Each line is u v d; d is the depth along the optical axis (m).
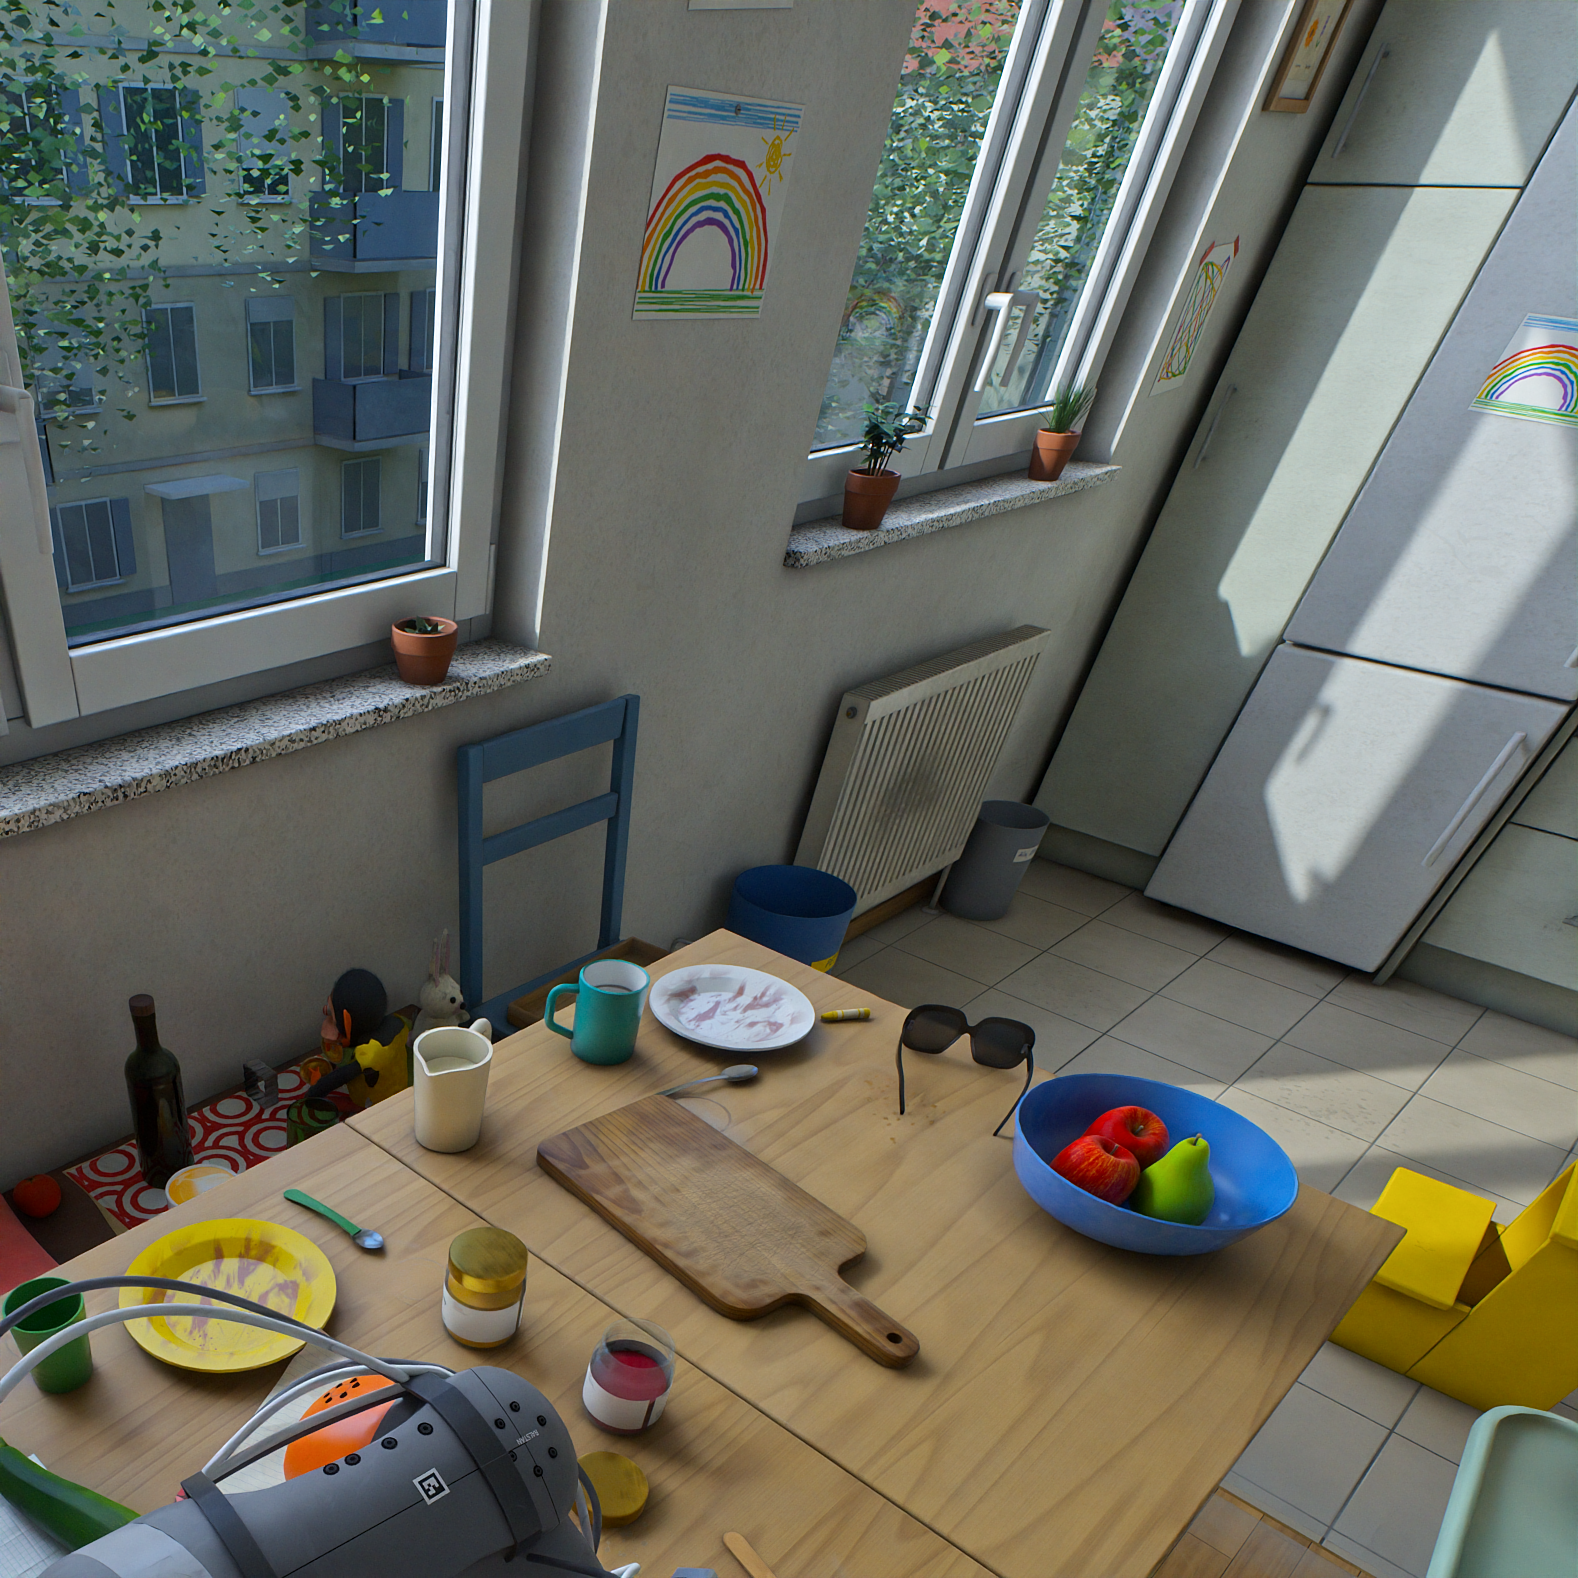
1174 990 2.901
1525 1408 0.969
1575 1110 2.549
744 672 2.097
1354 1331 1.999
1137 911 3.207
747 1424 0.933
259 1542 0.515
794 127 1.496
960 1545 0.854
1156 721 3.025
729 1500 0.879
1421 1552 1.728
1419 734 2.611
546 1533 0.591
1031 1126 1.159
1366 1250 1.092
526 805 1.900
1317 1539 1.742
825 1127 1.222
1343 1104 2.555
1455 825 2.597
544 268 1.434
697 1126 1.190
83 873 1.416
